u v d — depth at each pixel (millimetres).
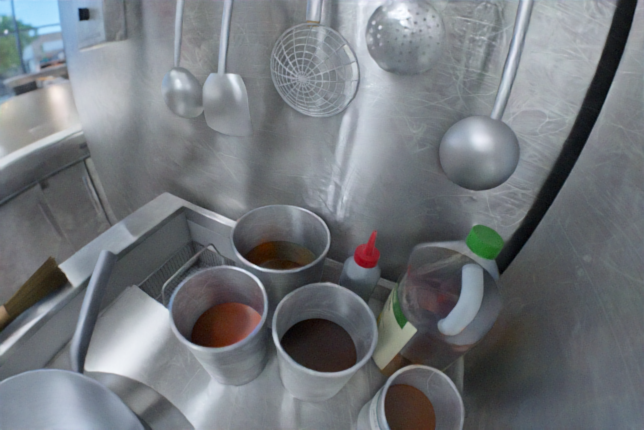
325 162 454
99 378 300
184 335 301
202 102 399
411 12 232
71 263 433
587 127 228
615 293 138
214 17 368
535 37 209
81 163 1069
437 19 228
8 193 746
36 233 904
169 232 630
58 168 982
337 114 394
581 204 220
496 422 227
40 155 786
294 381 292
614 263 149
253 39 371
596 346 139
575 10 162
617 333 121
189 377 354
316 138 434
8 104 740
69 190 1043
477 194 363
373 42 275
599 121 196
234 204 624
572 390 144
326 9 303
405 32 248
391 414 277
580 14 161
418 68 272
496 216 366
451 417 238
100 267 330
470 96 293
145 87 532
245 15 349
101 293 315
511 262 393
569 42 188
